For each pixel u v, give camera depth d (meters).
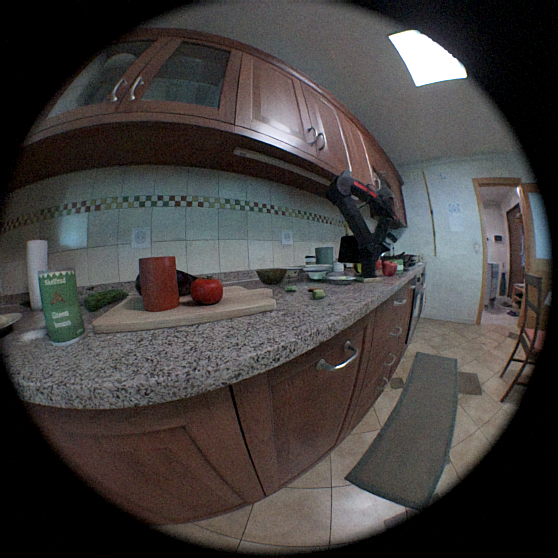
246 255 0.814
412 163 1.668
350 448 0.491
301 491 0.289
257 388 0.201
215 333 0.214
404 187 1.959
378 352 0.508
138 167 0.479
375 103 0.845
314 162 0.621
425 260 1.872
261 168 0.731
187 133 0.398
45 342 0.075
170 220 0.598
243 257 0.805
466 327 1.162
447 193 1.365
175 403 0.136
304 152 0.585
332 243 1.223
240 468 0.182
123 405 0.081
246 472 0.190
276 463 0.248
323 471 0.387
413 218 1.950
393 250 2.254
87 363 0.090
